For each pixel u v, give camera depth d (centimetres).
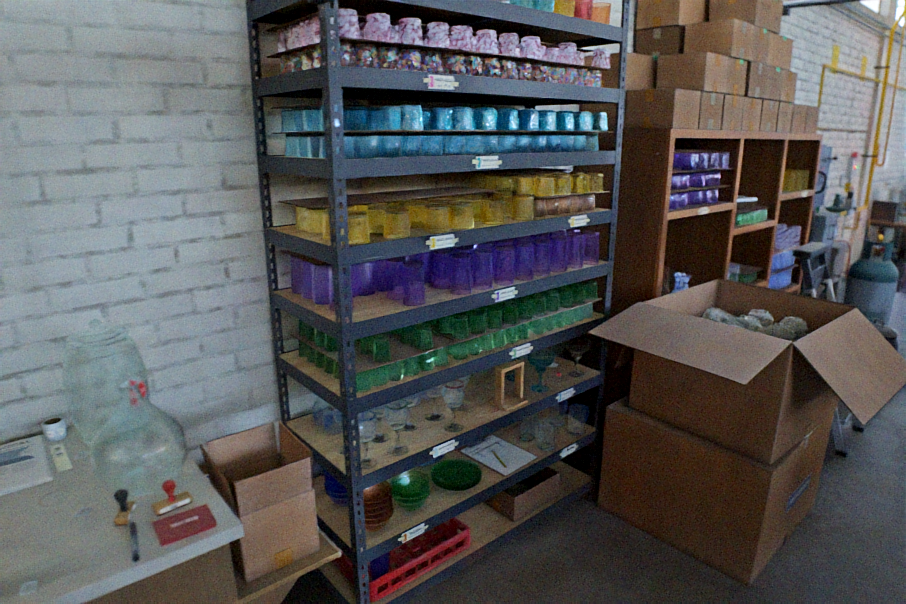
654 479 258.9
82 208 172.7
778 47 328.7
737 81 302.8
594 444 283.1
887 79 624.7
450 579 240.8
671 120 269.7
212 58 188.2
